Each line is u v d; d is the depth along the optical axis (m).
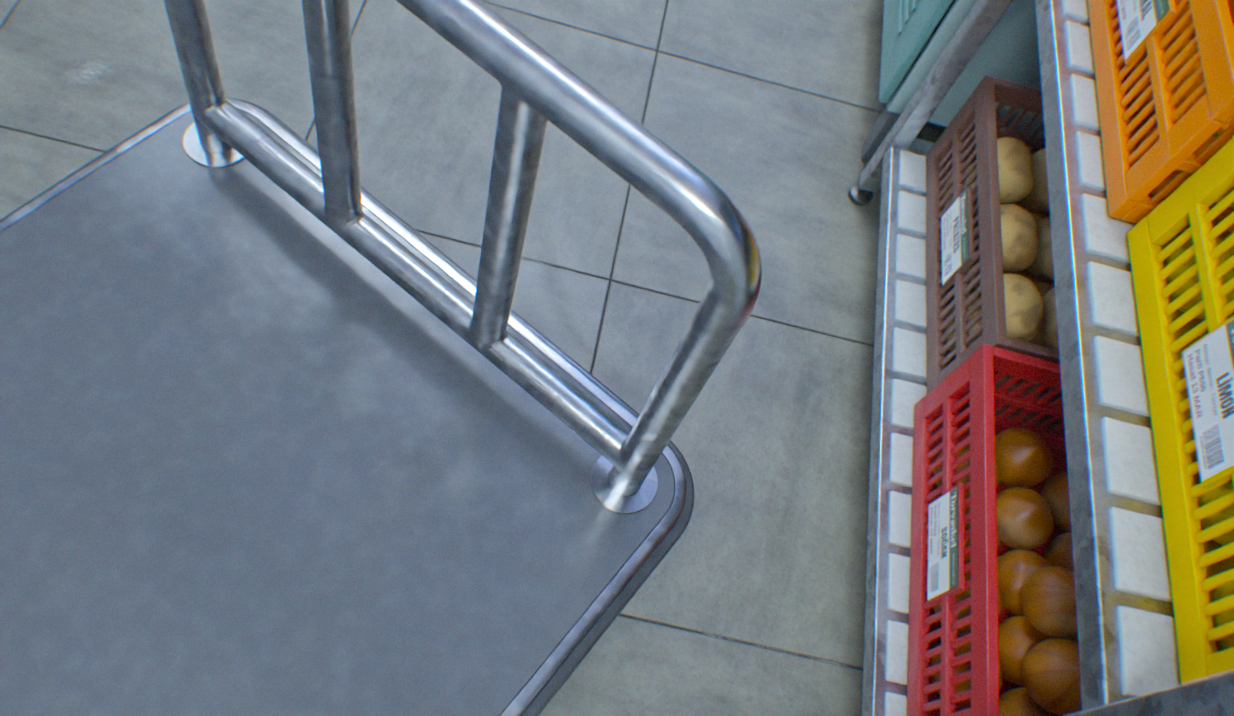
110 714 0.726
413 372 0.905
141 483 0.810
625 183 1.432
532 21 1.545
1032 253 1.148
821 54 1.644
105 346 0.857
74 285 0.878
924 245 1.307
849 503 1.261
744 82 1.578
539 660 0.808
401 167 1.364
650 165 0.557
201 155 0.964
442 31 0.589
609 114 0.564
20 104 1.288
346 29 0.694
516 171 0.645
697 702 1.106
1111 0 0.952
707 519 1.211
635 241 1.387
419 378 0.903
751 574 1.189
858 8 1.717
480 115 1.436
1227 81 0.732
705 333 0.622
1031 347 1.051
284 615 0.784
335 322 0.913
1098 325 0.805
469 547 0.839
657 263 1.377
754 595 1.178
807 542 1.224
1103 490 0.731
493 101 1.453
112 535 0.786
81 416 0.825
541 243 1.353
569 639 0.820
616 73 1.530
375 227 0.891
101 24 1.374
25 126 1.274
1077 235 0.849
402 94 1.424
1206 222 0.754
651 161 0.557
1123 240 0.852
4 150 1.251
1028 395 1.101
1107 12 0.951
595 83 1.512
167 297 0.891
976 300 1.176
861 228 1.484
